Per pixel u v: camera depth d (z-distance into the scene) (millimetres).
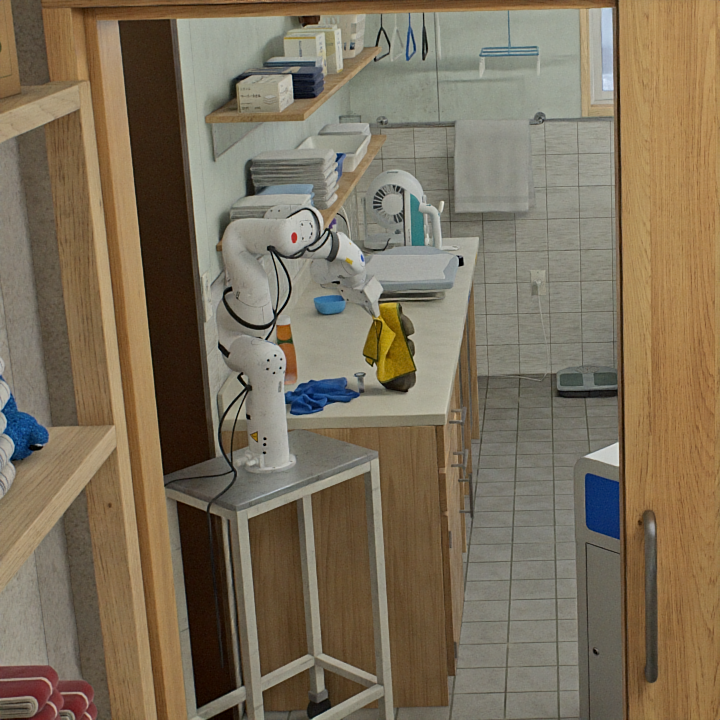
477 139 6756
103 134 2554
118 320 2640
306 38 4708
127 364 2661
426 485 4078
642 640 2760
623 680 2911
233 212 4064
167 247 3742
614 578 3804
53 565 2680
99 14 2502
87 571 2771
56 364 2666
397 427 4034
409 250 5611
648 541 2650
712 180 2538
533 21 6824
